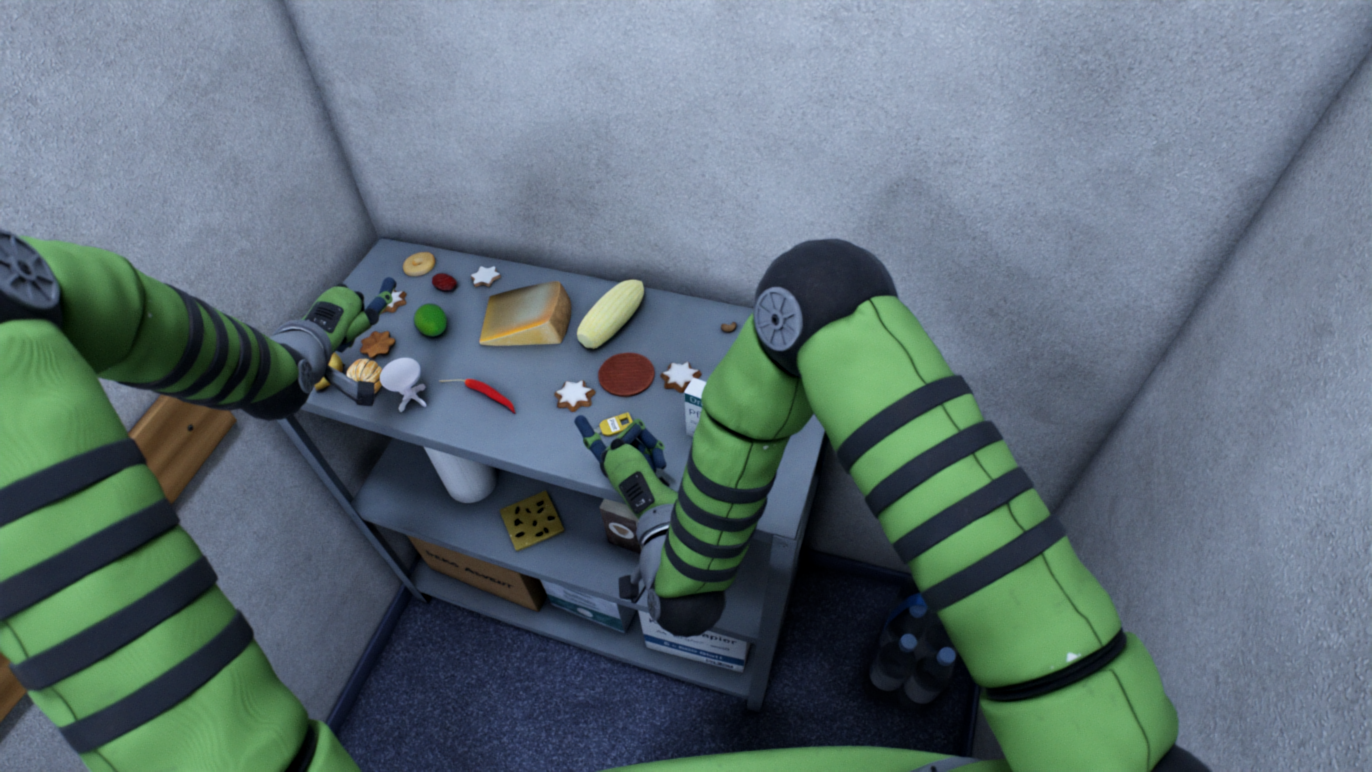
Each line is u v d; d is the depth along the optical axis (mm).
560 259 1290
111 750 290
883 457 448
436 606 1804
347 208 1295
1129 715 367
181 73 894
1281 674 579
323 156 1200
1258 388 730
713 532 646
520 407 1088
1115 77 752
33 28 711
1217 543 743
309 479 1366
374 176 1270
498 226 1273
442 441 1054
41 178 757
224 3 925
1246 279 803
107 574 292
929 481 430
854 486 1541
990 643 408
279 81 1060
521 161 1140
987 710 416
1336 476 572
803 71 879
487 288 1256
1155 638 829
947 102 848
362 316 823
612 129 1040
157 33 845
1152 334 997
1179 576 811
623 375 1113
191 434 1041
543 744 1585
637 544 1337
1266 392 712
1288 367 680
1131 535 985
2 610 273
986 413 1242
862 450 459
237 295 1093
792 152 977
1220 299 862
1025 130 839
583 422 887
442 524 1421
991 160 886
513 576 1541
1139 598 905
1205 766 389
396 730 1606
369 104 1138
